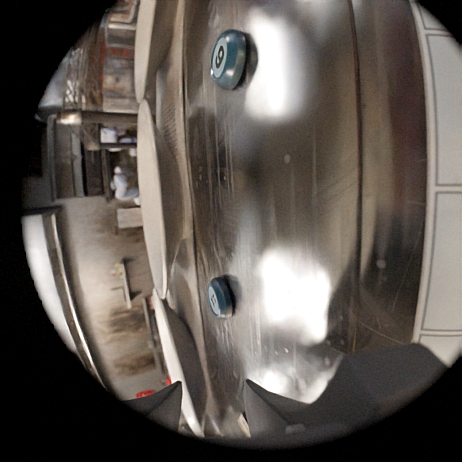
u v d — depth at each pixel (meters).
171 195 0.236
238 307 0.171
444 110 0.055
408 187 0.064
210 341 0.255
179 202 0.260
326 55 0.080
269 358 0.138
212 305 0.193
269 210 0.122
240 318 0.170
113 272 2.566
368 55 0.066
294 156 0.101
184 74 0.242
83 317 2.477
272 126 0.112
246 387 0.105
